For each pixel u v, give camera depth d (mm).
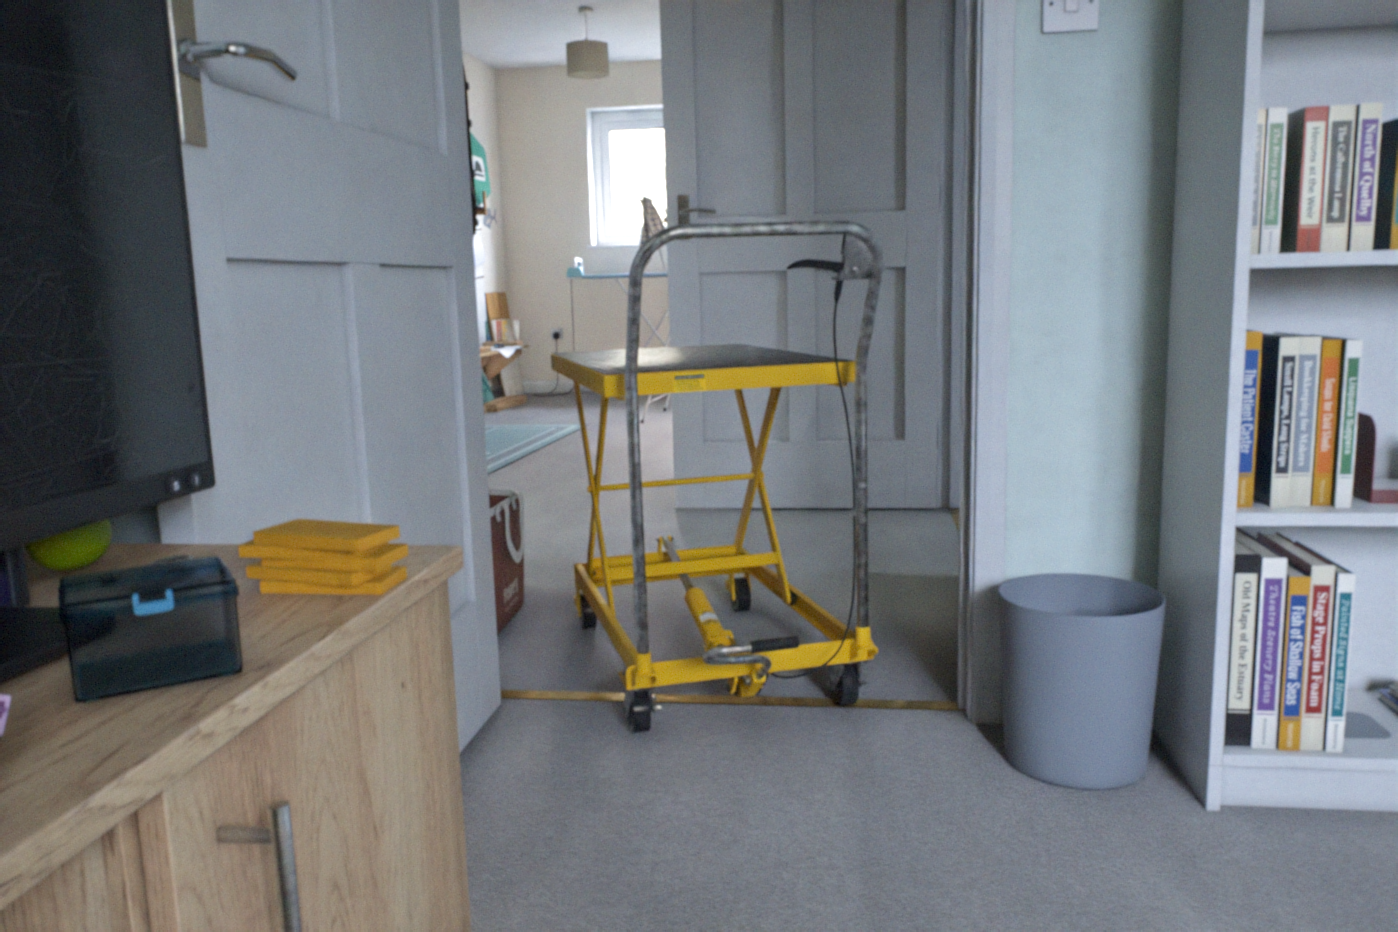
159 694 641
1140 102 1747
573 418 6706
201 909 615
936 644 2365
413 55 1706
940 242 3627
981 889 1412
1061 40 1748
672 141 3652
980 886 1420
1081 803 1635
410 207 1657
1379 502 1567
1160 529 1834
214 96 1146
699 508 3883
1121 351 1815
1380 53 1655
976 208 1809
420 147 1732
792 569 3019
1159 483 1841
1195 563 1649
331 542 816
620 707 2061
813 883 1438
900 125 3554
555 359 2420
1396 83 1659
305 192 1337
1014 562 1898
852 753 1831
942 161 3584
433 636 959
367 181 1509
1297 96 1681
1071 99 1761
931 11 3470
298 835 724
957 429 3709
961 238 3616
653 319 8255
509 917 1380
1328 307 1725
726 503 3833
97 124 825
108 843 580
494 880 1468
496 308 8055
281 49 1309
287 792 710
